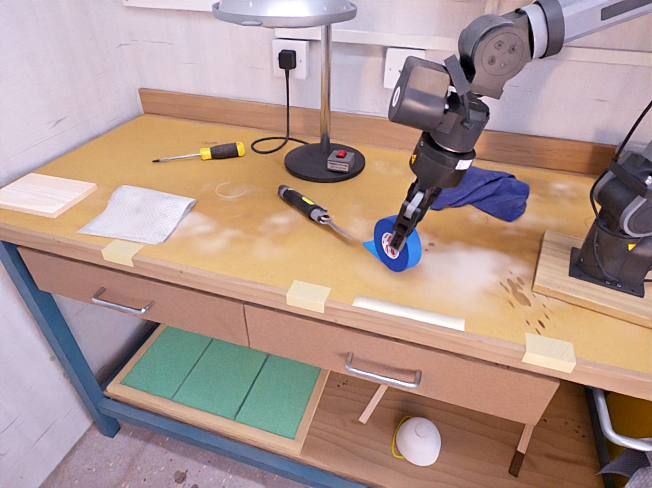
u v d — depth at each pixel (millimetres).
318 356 741
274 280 654
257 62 1082
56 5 967
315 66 1041
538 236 759
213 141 1085
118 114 1208
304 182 912
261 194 868
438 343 589
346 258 701
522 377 618
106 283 817
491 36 427
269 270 674
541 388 619
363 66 1006
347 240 742
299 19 537
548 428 1149
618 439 511
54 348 1061
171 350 1324
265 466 1088
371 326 611
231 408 1165
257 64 1085
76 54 1041
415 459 1059
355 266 684
